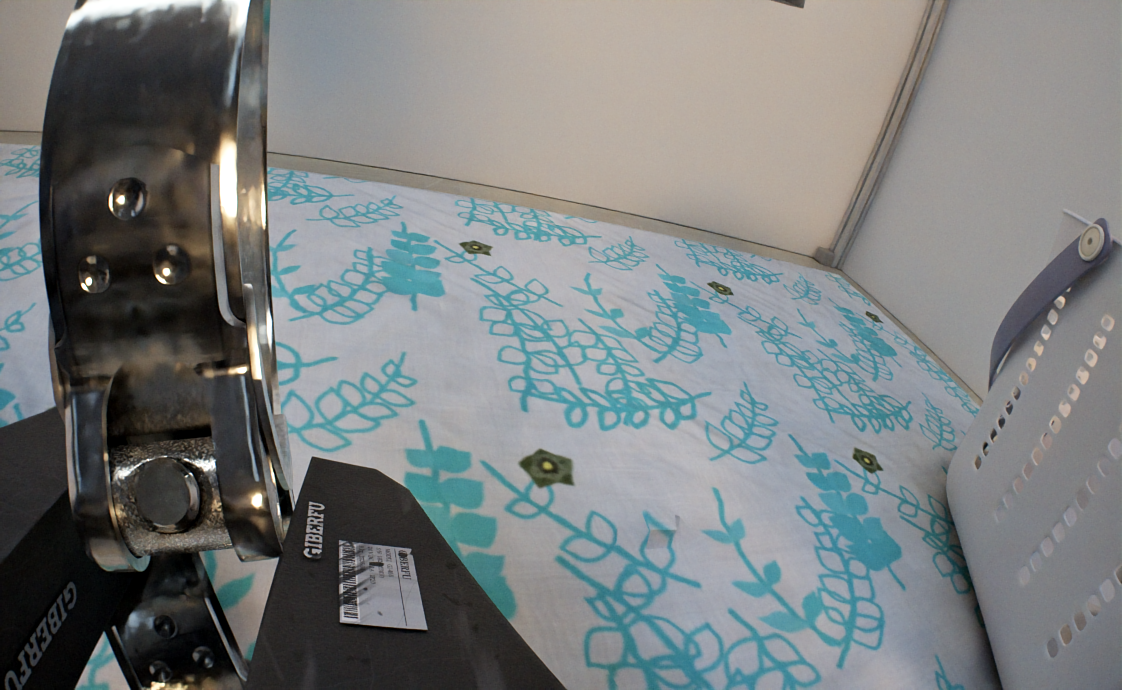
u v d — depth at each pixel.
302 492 0.071
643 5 0.525
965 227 0.573
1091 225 0.218
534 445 0.284
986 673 0.215
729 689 0.192
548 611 0.205
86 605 0.051
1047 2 0.441
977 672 0.215
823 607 0.240
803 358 0.468
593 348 0.379
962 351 0.566
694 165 0.637
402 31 0.479
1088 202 0.422
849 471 0.345
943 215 0.604
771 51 0.585
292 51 0.456
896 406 0.449
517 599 0.205
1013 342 0.286
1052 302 0.247
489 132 0.556
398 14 0.469
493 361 0.333
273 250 0.356
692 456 0.314
